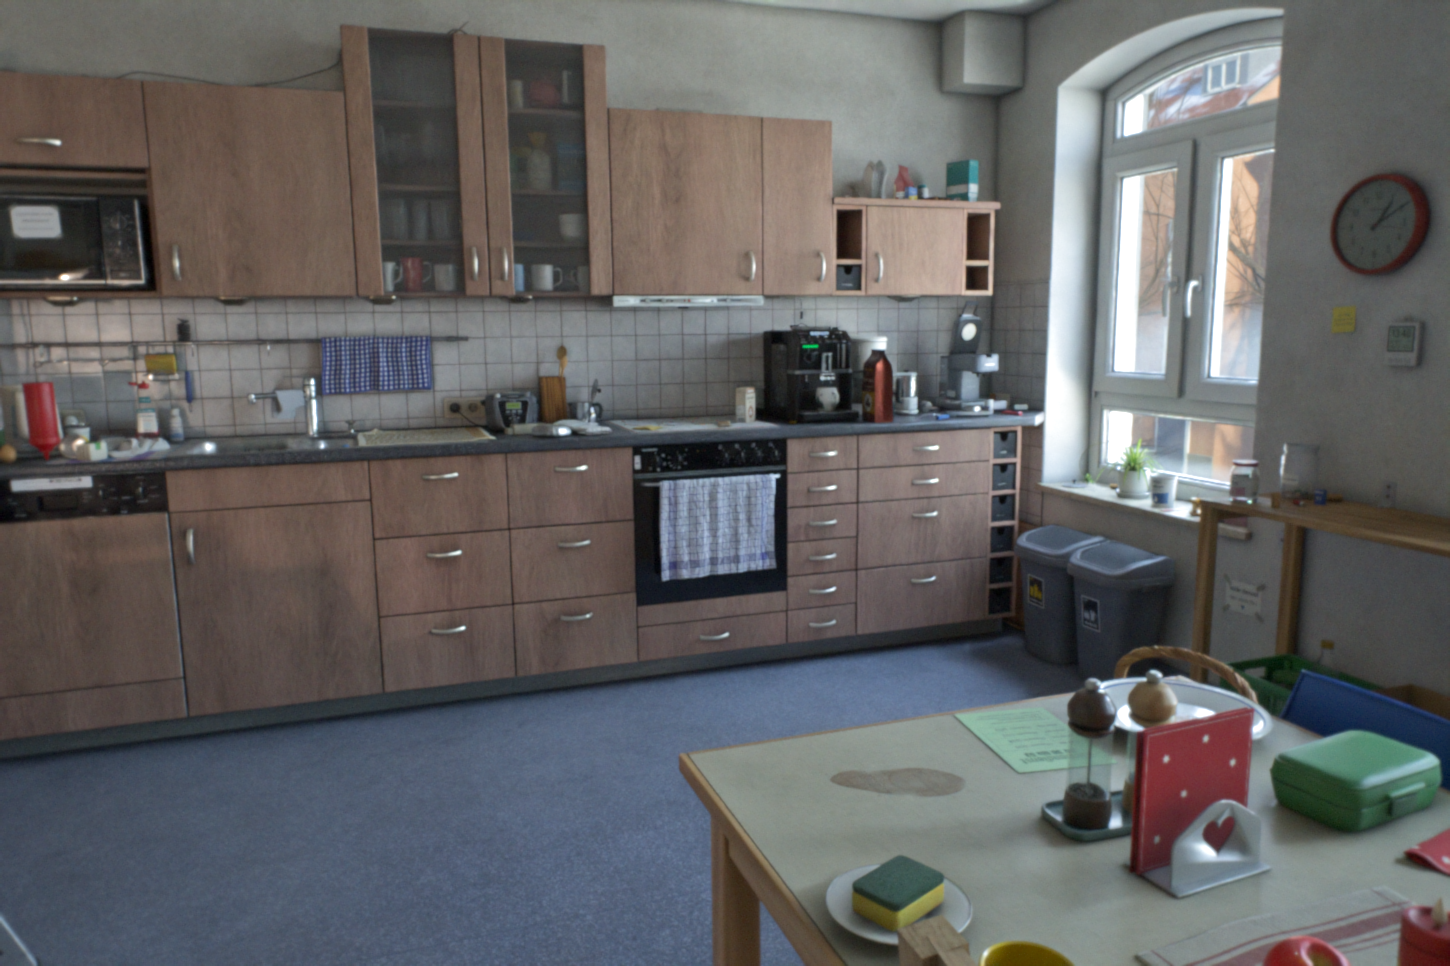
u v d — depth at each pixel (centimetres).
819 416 398.0
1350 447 304.8
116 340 357.9
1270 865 113.9
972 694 370.0
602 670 385.0
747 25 416.7
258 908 238.9
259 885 248.7
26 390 304.1
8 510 304.9
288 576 333.9
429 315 391.4
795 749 146.2
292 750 327.8
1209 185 375.1
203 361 367.8
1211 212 375.4
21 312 347.4
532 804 289.1
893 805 129.0
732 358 434.4
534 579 361.2
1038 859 115.8
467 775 308.2
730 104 419.1
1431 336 279.5
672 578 373.8
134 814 285.8
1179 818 112.9
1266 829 121.9
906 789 133.4
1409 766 124.2
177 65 352.7
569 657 369.6
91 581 315.1
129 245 323.4
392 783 303.4
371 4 369.9
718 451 377.3
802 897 108.7
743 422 397.1
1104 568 364.9
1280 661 320.4
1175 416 401.8
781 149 393.6
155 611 322.2
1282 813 125.8
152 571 320.3
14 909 239.6
